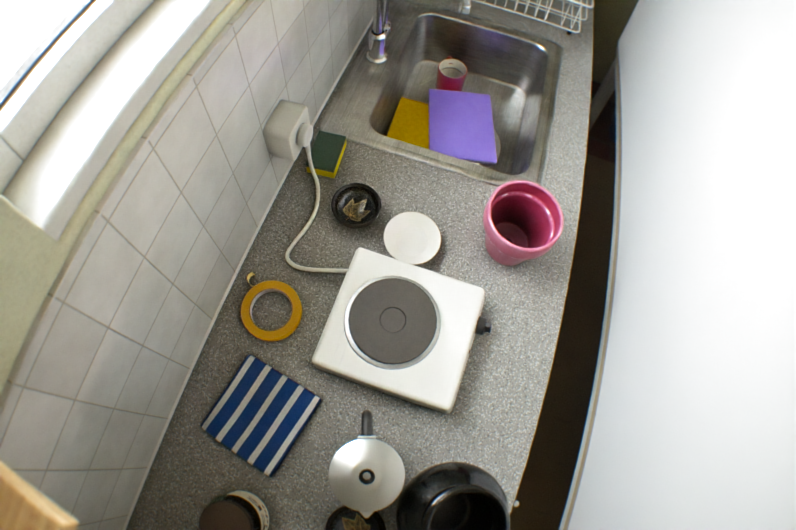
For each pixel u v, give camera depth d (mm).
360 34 1116
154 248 556
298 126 785
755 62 522
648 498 517
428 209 910
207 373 765
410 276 781
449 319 747
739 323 465
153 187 515
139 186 487
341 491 532
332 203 871
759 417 367
